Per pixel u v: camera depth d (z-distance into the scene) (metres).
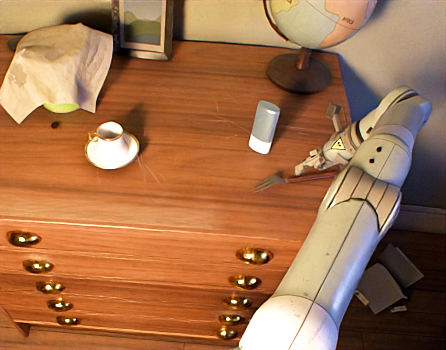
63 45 0.873
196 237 0.842
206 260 0.961
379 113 0.632
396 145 0.495
